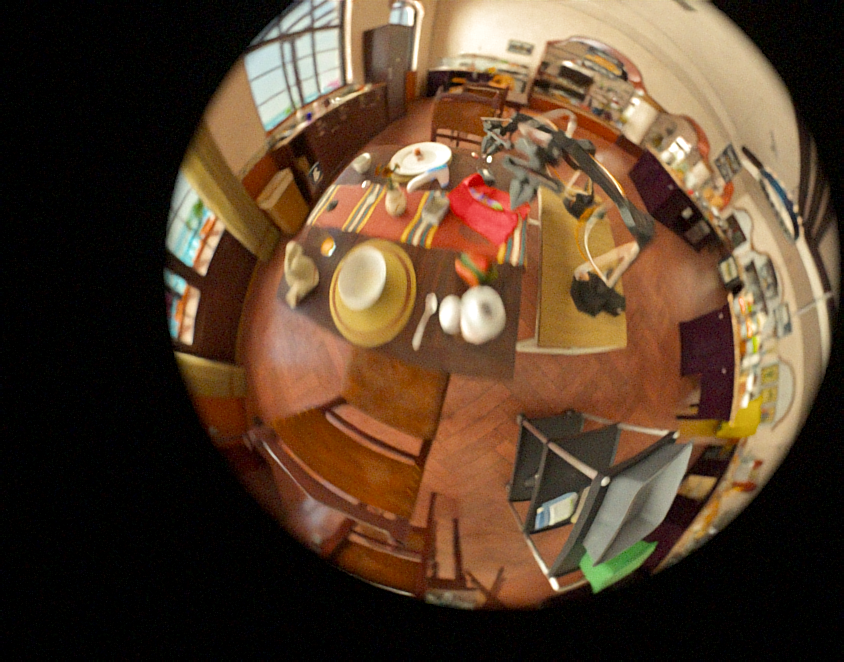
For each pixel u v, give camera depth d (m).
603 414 1.019
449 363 0.392
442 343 0.410
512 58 2.312
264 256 0.728
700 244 2.576
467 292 0.477
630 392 1.131
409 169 0.605
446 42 1.746
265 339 0.516
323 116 0.740
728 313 0.824
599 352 1.252
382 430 0.689
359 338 0.351
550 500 0.337
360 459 0.192
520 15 1.035
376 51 0.714
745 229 2.663
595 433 0.549
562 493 0.362
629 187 2.690
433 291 0.458
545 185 0.360
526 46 1.924
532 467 0.665
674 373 1.284
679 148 4.752
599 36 1.135
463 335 0.429
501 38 1.744
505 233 0.576
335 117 0.915
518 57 2.270
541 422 0.832
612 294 0.724
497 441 0.842
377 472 0.179
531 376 1.092
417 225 0.526
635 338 1.373
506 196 0.652
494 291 0.494
